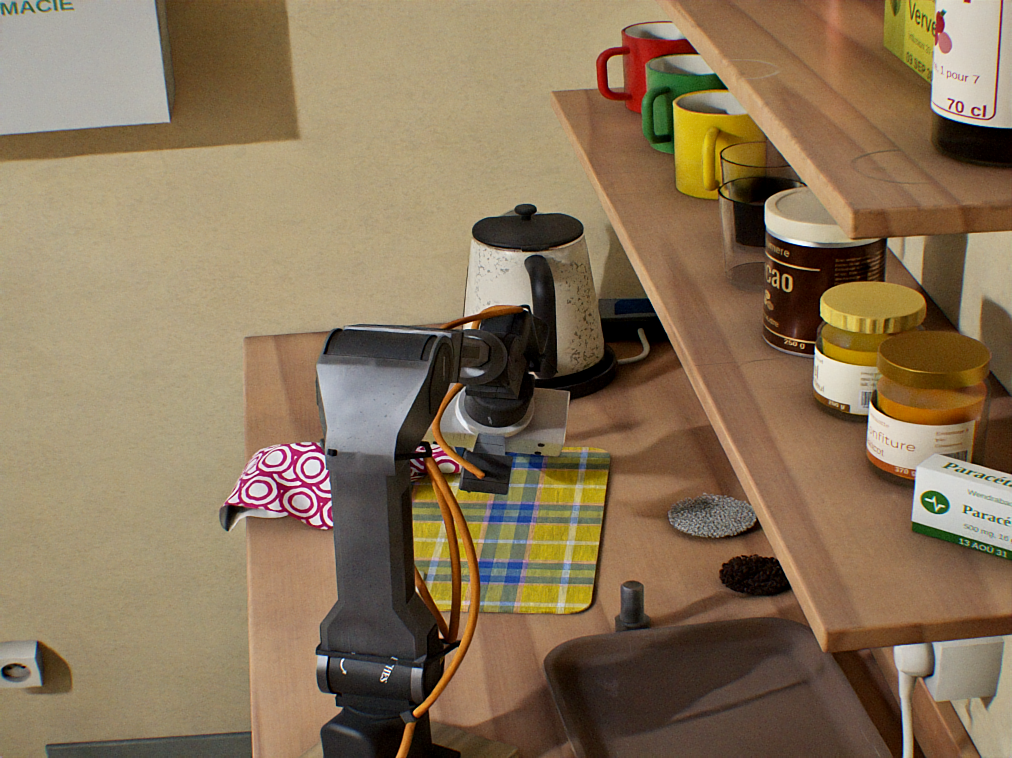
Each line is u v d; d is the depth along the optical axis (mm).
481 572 1905
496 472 1816
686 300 1532
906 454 1231
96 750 2792
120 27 2072
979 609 1113
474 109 2317
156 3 2069
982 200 960
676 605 1845
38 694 2741
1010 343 1356
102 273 2385
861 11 1299
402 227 2395
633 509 2016
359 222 2385
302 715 1698
